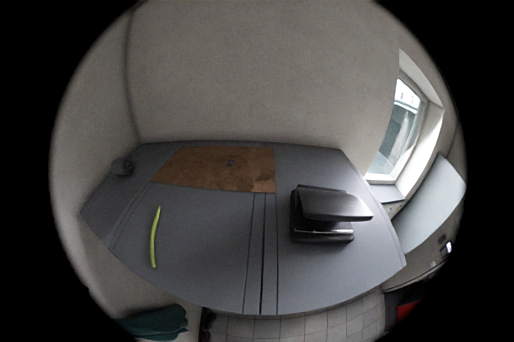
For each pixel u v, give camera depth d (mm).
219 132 427
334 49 216
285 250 158
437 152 280
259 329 696
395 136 3468
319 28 177
